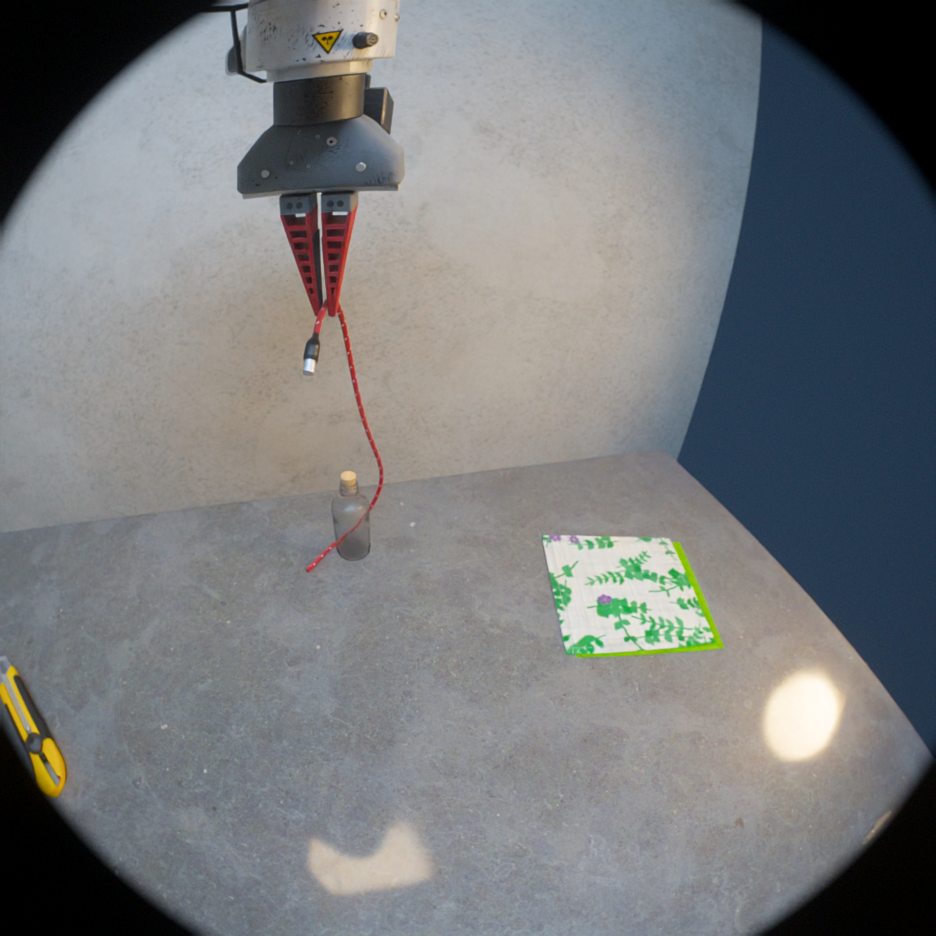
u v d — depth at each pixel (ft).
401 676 1.330
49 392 1.451
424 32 1.226
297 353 1.867
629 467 2.411
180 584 1.464
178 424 1.821
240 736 1.067
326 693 1.242
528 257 1.965
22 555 1.346
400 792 1.025
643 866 0.861
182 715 1.067
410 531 1.860
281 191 0.816
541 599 1.640
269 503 1.892
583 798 1.044
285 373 1.896
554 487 2.198
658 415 2.787
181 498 2.017
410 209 1.683
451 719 1.230
